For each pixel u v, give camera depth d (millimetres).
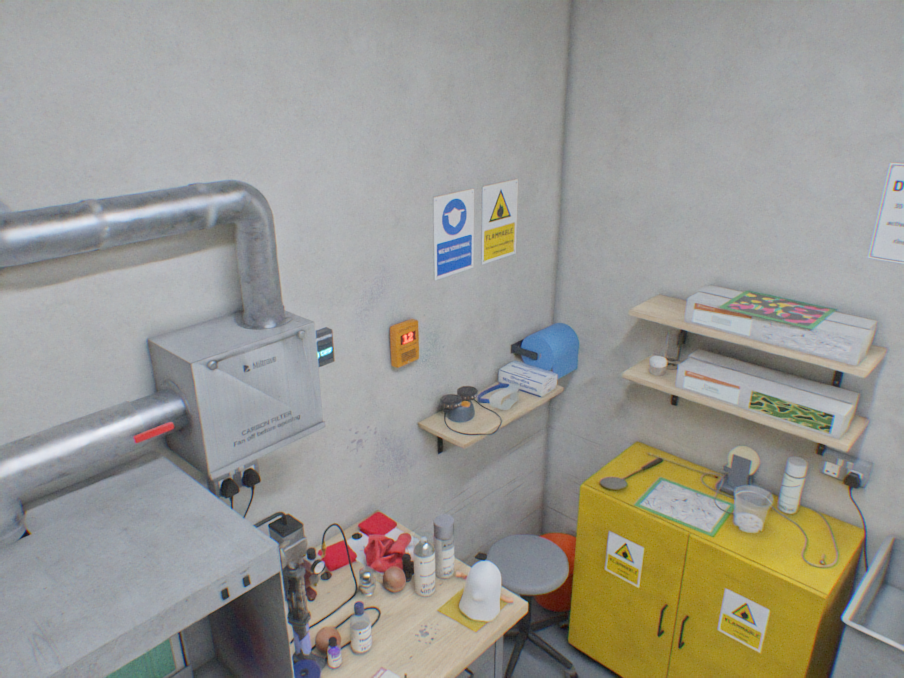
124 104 1606
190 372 1665
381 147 2191
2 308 1534
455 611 2156
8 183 1480
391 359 2466
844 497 2520
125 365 1772
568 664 2951
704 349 2727
